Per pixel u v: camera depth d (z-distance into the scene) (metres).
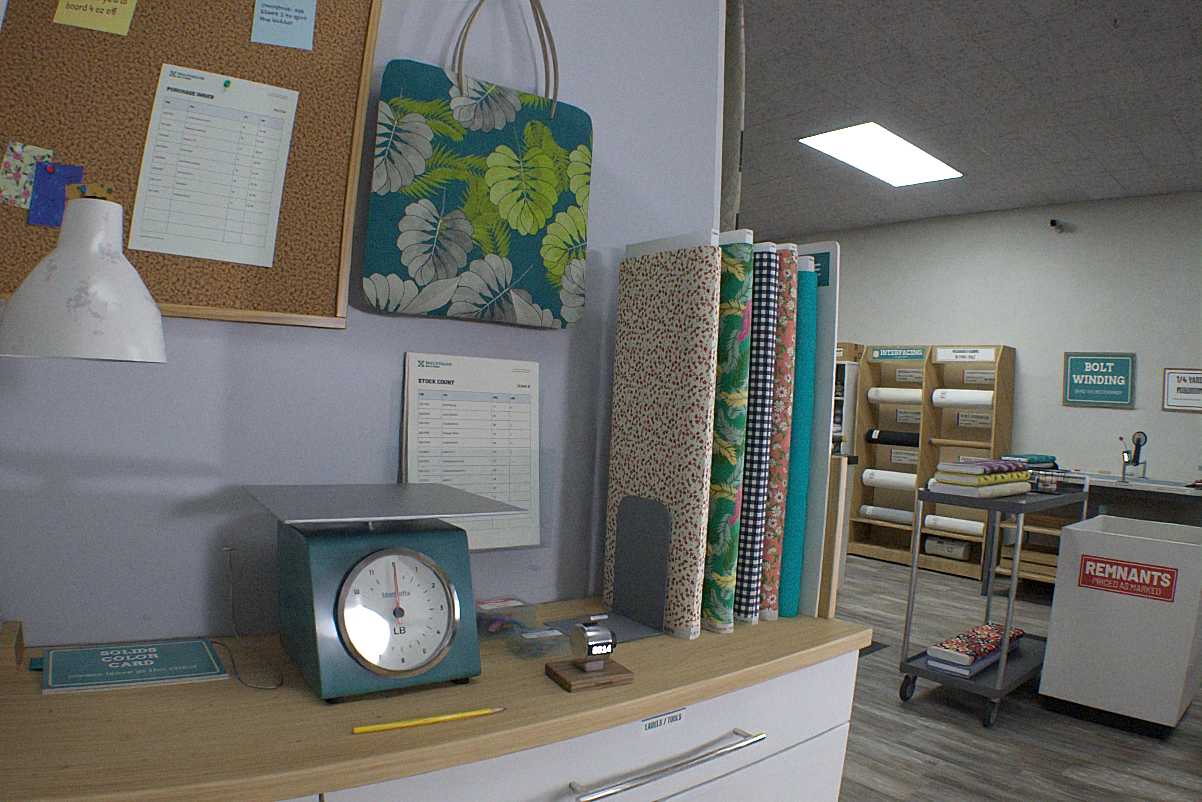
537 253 1.083
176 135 0.791
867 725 2.631
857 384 6.173
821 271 1.158
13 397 0.703
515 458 1.114
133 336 0.448
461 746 0.666
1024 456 4.566
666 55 1.283
